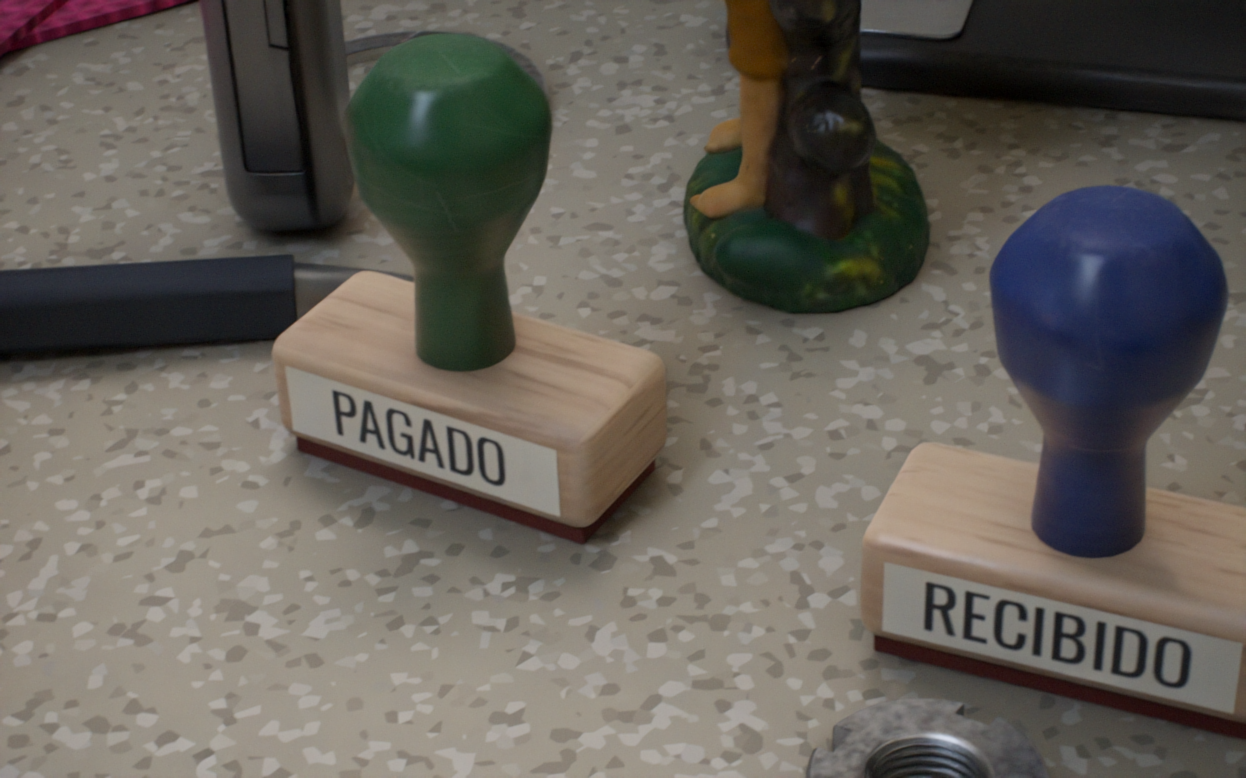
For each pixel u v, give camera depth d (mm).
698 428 374
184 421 380
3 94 467
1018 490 326
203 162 444
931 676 327
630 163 439
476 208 332
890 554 319
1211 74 441
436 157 326
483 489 353
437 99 326
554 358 354
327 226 420
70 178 441
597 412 344
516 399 346
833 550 349
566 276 409
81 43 483
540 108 334
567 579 346
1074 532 313
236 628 340
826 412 376
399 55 333
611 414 345
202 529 358
